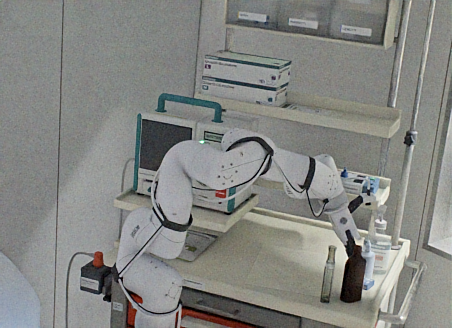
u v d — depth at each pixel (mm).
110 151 3314
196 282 2229
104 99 3224
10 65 2922
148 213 1888
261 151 1841
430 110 2601
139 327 1892
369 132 2334
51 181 3171
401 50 2403
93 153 3263
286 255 2422
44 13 2952
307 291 2200
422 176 2657
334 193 2130
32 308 498
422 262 2483
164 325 1882
